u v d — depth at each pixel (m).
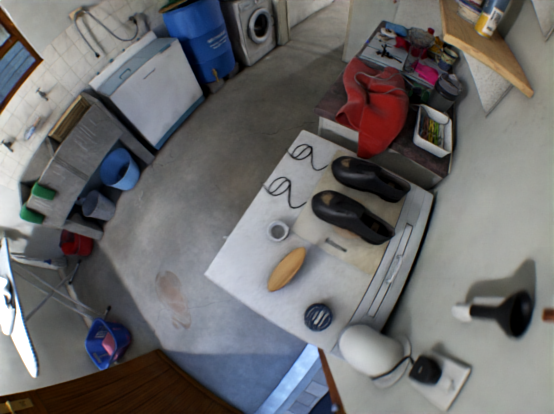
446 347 0.228
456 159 0.534
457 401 0.128
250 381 1.059
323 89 1.958
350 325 0.461
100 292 1.348
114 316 1.263
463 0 0.263
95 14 0.828
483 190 0.337
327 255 0.552
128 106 1.293
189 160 1.758
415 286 0.462
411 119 0.647
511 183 0.243
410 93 0.696
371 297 0.494
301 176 0.649
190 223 1.530
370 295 0.497
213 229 1.496
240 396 1.012
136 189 1.707
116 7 0.936
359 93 0.624
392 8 1.258
